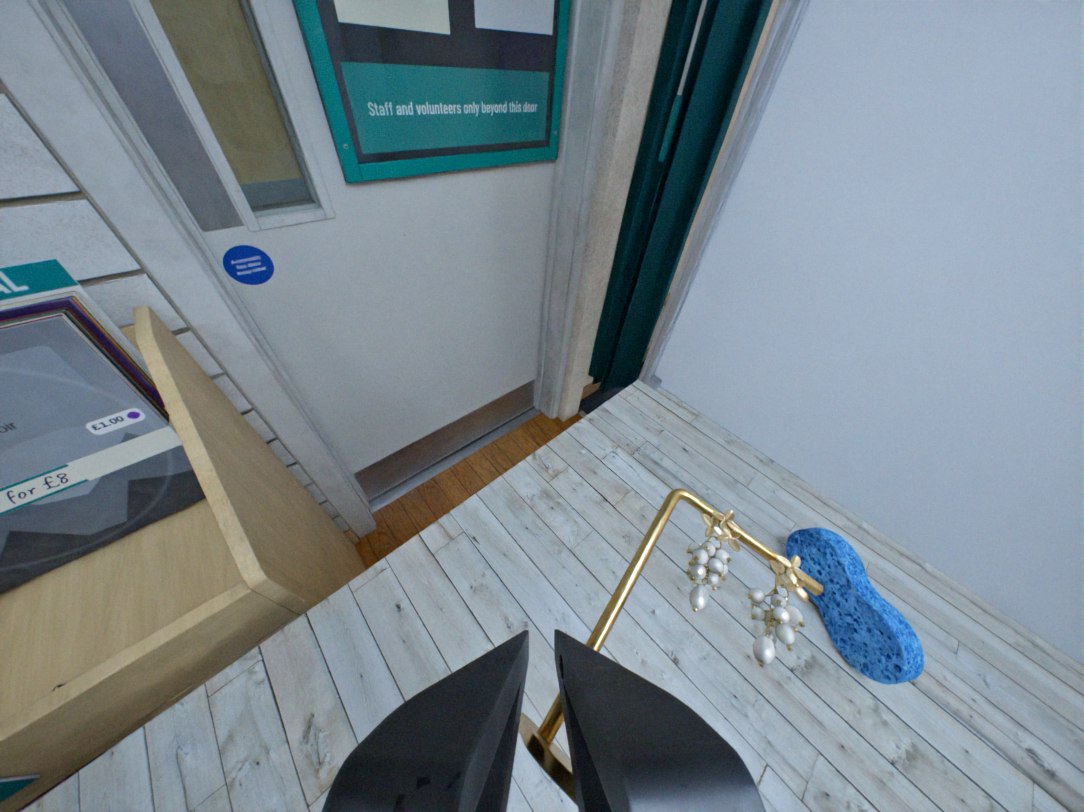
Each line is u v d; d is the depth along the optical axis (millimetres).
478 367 1274
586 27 757
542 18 727
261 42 532
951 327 342
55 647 425
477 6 645
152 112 485
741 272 463
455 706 68
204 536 530
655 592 405
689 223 1029
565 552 430
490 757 65
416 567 405
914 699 351
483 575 405
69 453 437
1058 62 243
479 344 1206
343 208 707
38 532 450
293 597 439
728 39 777
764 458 556
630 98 814
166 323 540
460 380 1251
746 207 425
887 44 294
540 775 296
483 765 60
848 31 306
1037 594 384
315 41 535
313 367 864
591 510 472
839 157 347
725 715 332
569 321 1274
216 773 283
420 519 1284
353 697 322
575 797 84
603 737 59
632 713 65
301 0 502
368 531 1224
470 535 436
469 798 52
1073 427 313
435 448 1391
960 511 403
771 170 391
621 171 936
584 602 393
